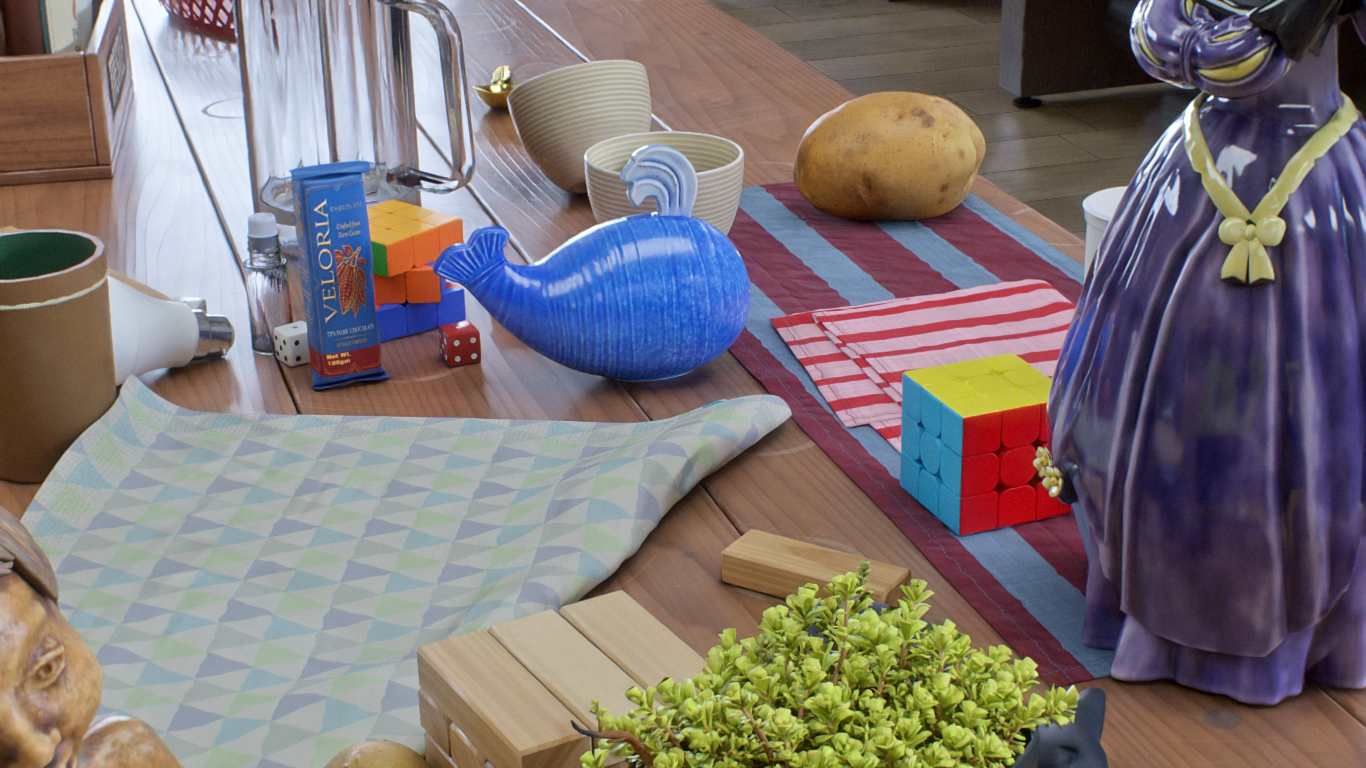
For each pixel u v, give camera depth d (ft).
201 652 2.744
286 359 3.652
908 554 2.978
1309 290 2.409
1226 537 2.496
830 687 1.806
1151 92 14.573
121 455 3.271
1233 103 2.469
